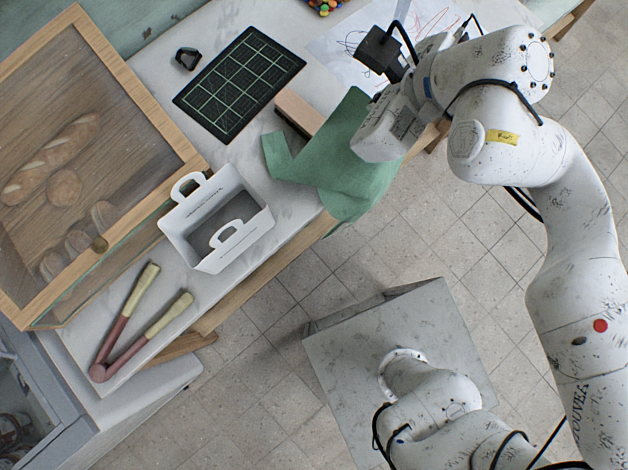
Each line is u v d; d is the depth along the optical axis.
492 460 0.380
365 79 0.801
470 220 1.632
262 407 1.485
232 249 0.662
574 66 1.795
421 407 0.526
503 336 1.543
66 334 0.697
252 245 0.734
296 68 0.802
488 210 1.641
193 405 1.482
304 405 1.488
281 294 1.568
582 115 1.740
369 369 0.825
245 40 0.815
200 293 0.716
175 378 1.162
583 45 1.825
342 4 0.839
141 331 0.701
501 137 0.288
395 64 0.412
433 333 0.840
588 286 0.237
